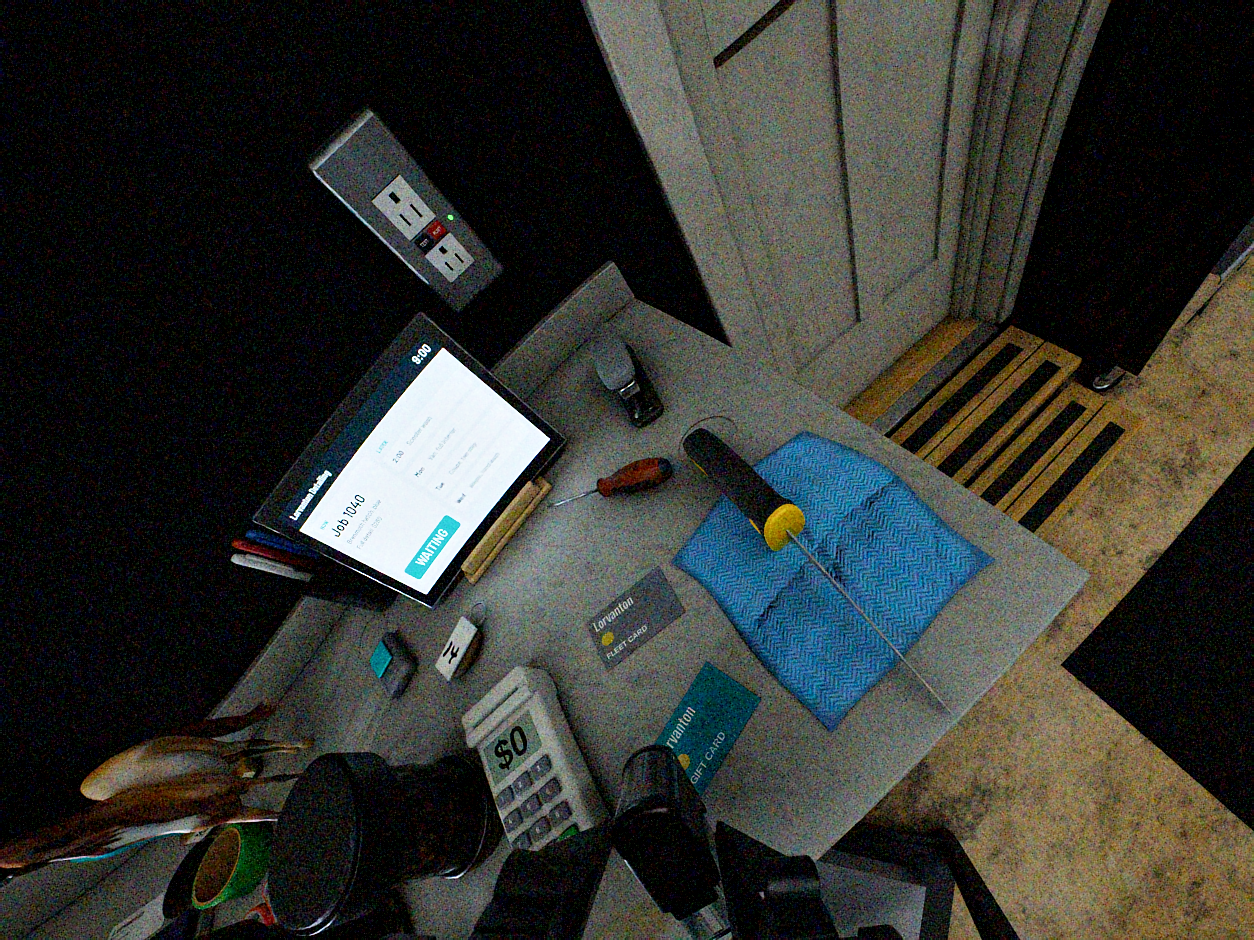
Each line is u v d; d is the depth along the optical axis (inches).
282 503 10.22
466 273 12.02
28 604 11.19
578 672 12.34
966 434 42.08
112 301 9.04
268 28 8.37
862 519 11.19
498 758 10.87
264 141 8.87
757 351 25.01
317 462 10.38
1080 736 37.35
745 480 10.21
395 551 12.82
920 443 43.14
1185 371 44.17
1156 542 40.11
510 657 13.31
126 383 9.70
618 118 12.57
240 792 11.70
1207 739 33.89
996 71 24.67
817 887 4.87
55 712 12.97
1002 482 43.03
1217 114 22.73
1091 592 40.68
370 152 8.96
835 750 9.73
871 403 45.54
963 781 39.12
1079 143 27.83
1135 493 42.08
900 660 9.93
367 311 11.74
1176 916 30.77
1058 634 40.49
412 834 8.76
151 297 9.21
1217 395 42.29
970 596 9.91
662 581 12.39
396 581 13.23
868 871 30.99
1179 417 42.90
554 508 14.78
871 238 30.74
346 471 10.95
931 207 32.62
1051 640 40.52
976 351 46.97
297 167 9.24
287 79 8.67
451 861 9.91
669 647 11.72
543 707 11.15
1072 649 39.72
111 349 9.36
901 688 9.74
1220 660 35.31
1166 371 44.85
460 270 11.82
